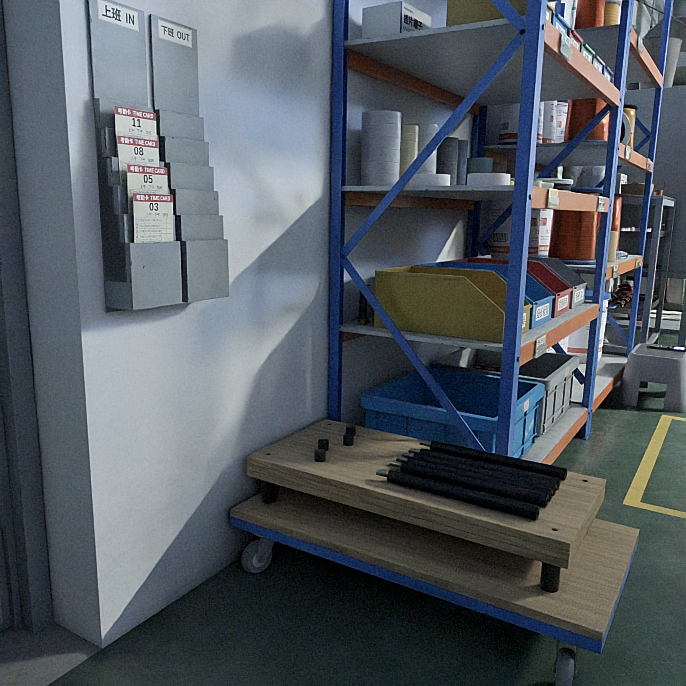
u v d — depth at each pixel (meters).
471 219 2.436
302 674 1.129
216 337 1.343
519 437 1.781
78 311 1.058
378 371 1.986
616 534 1.338
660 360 2.720
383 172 1.620
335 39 1.550
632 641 1.234
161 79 1.131
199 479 1.353
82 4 0.992
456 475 1.284
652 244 3.120
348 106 1.660
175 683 1.102
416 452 1.401
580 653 1.197
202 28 1.205
